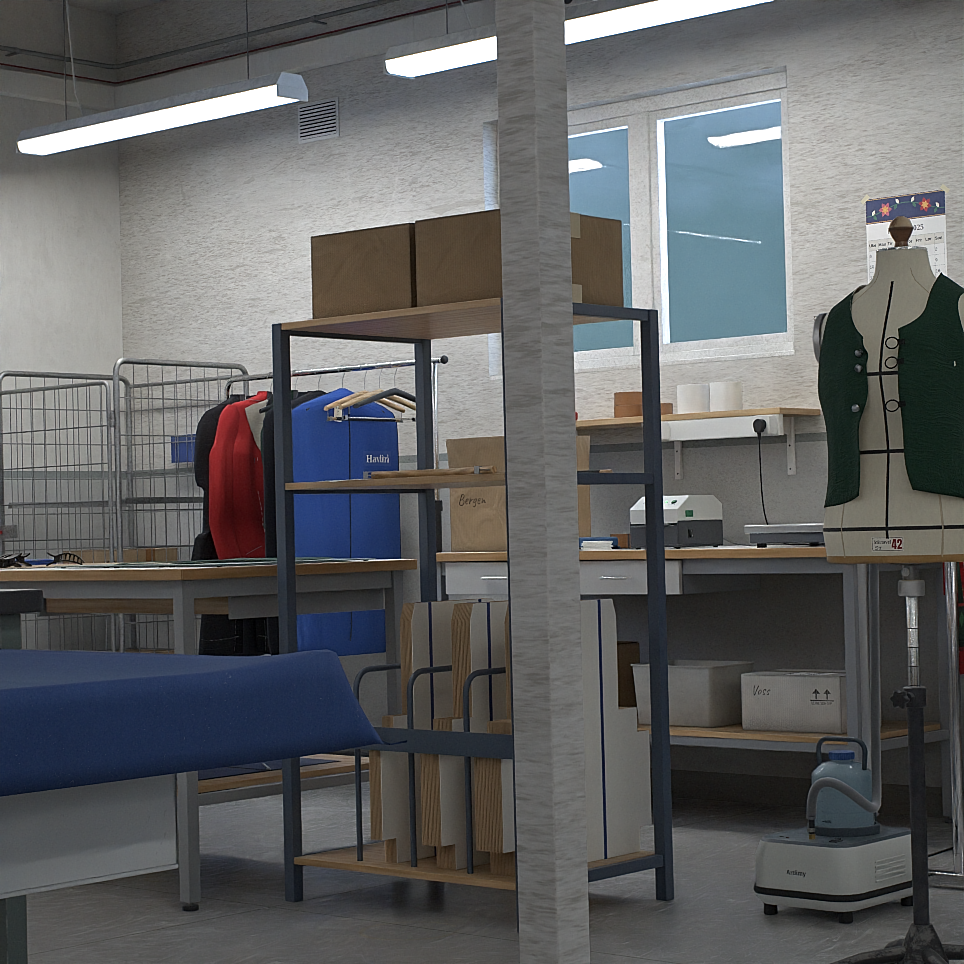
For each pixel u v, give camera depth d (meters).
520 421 2.148
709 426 7.551
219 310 9.578
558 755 2.128
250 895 6.053
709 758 7.857
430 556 6.364
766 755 7.695
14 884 1.301
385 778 5.745
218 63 9.476
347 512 8.488
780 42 7.653
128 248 9.985
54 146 8.996
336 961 5.097
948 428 4.537
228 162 9.539
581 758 2.154
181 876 5.838
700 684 7.199
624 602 8.109
